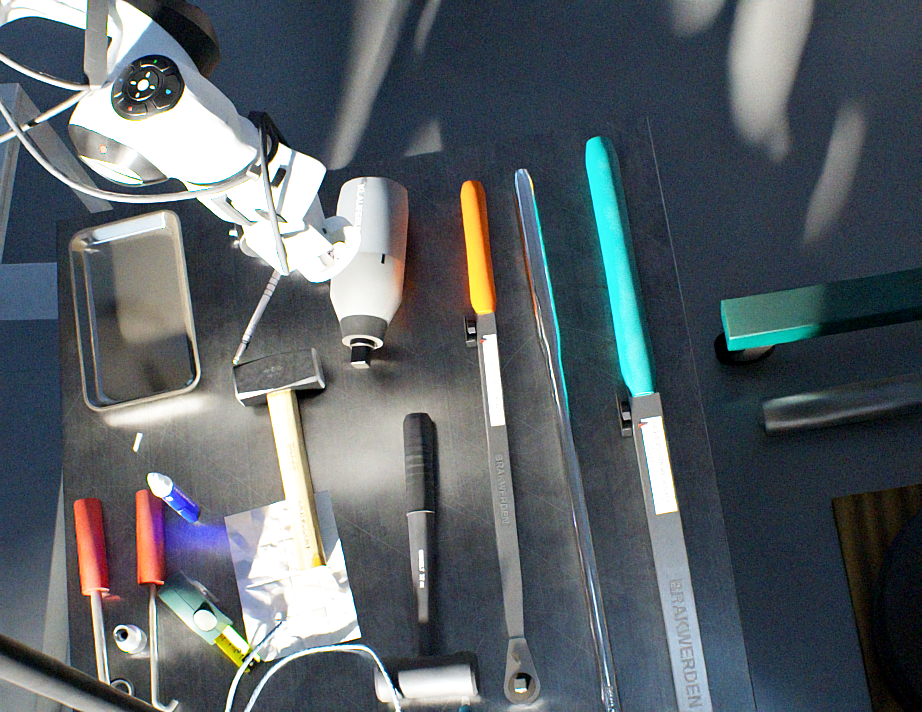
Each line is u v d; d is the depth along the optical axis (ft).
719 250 9.173
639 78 9.649
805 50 9.558
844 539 8.416
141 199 4.822
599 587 5.708
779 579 8.450
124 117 4.596
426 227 6.397
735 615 5.671
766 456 8.701
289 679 5.820
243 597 5.956
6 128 7.035
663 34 9.736
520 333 6.176
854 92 9.411
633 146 6.394
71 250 6.465
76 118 4.857
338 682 5.790
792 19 9.647
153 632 5.894
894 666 7.870
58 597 8.019
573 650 5.710
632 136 6.411
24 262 9.810
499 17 9.946
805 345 8.895
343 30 10.077
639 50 9.719
